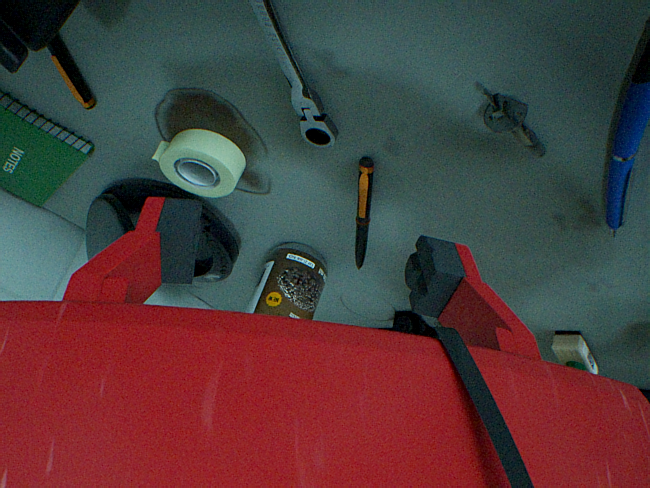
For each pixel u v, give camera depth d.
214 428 0.073
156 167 0.313
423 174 0.232
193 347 0.079
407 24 0.133
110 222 0.326
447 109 0.173
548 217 0.212
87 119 0.260
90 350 0.076
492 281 0.308
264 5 0.138
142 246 0.101
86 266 0.095
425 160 0.220
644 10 0.107
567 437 0.084
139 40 0.176
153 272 0.112
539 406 0.086
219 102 0.223
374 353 0.085
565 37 0.117
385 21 0.135
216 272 0.411
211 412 0.075
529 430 0.083
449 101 0.166
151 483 0.068
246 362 0.079
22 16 0.111
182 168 0.282
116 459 0.069
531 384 0.088
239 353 0.080
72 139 0.280
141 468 0.069
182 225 0.106
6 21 0.113
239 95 0.213
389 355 0.085
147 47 0.181
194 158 0.261
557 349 0.320
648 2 0.106
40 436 0.068
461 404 0.083
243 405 0.076
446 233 0.279
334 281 0.411
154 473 0.069
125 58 0.192
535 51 0.124
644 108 0.120
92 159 0.316
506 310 0.110
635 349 0.279
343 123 0.215
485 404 0.080
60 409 0.071
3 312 0.078
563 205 0.195
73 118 0.259
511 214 0.229
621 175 0.146
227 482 0.070
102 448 0.069
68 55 0.191
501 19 0.119
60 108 0.247
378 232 0.312
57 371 0.074
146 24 0.165
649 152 0.139
